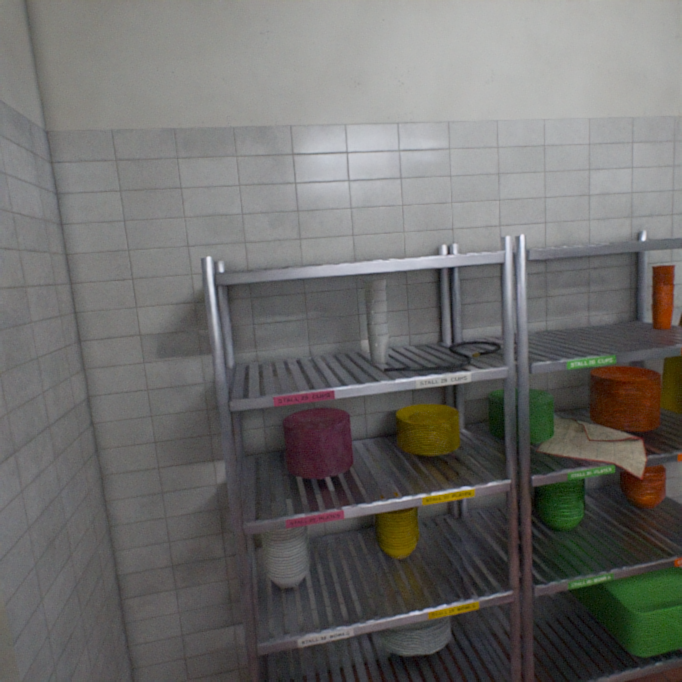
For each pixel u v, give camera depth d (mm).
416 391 1888
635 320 2031
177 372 1707
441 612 1455
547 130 1845
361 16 1663
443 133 1771
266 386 1368
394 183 1762
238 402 1256
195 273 1674
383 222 1774
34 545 1193
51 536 1287
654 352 1476
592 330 1870
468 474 1500
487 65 1768
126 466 1717
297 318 1761
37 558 1202
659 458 1533
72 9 1500
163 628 1823
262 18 1605
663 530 1754
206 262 1199
